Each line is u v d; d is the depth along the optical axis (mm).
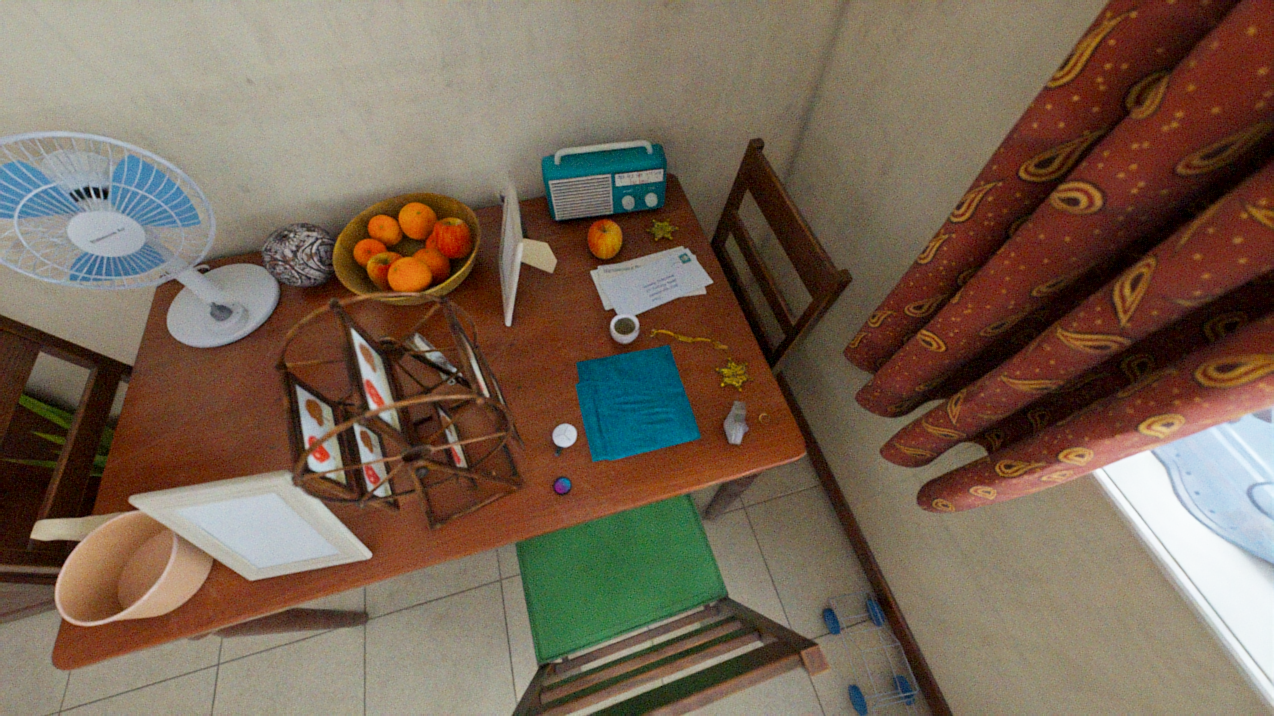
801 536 1446
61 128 763
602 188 993
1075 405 673
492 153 1008
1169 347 547
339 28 751
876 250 1029
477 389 526
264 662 1287
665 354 891
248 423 828
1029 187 528
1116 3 398
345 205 1017
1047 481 616
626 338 864
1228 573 607
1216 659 598
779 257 1466
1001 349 727
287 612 1018
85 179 701
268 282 962
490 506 756
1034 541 817
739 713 1229
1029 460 571
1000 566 904
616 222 1069
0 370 769
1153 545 624
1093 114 453
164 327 929
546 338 914
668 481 775
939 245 643
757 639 684
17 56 676
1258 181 338
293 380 557
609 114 1005
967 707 1103
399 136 923
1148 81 418
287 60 768
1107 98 440
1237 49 329
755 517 1475
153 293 1074
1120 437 475
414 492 639
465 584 1382
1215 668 602
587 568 978
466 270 896
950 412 658
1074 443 512
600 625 926
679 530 1012
